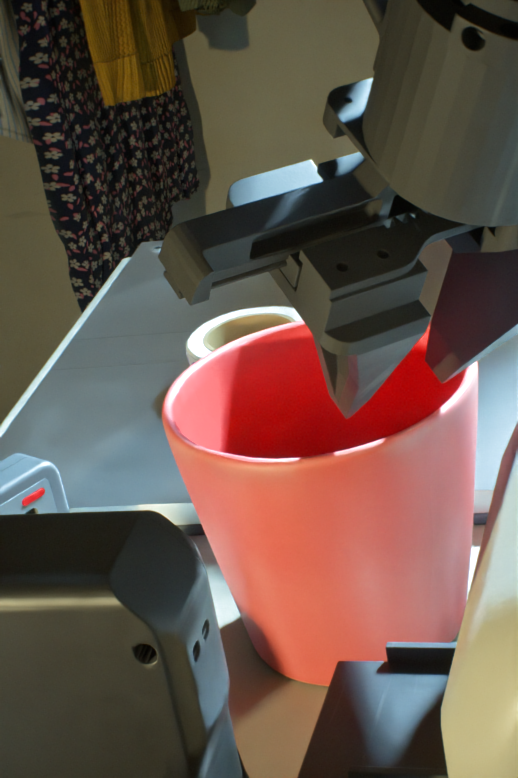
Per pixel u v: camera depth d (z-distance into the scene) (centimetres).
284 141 226.2
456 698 33.1
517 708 31.5
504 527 35.3
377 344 39.0
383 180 38.7
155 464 65.2
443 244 82.4
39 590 32.2
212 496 48.7
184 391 52.8
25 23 173.8
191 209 234.1
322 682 51.8
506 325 44.7
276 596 49.9
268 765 49.0
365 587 49.1
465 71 35.1
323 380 56.2
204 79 224.3
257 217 37.6
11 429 70.7
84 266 185.5
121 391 72.4
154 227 204.2
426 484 48.1
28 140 187.9
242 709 51.8
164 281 84.4
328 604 49.4
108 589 31.8
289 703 51.7
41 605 32.2
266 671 53.5
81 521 34.2
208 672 34.0
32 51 175.0
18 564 33.0
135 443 67.3
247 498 47.6
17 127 186.0
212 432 54.2
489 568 34.6
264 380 55.7
